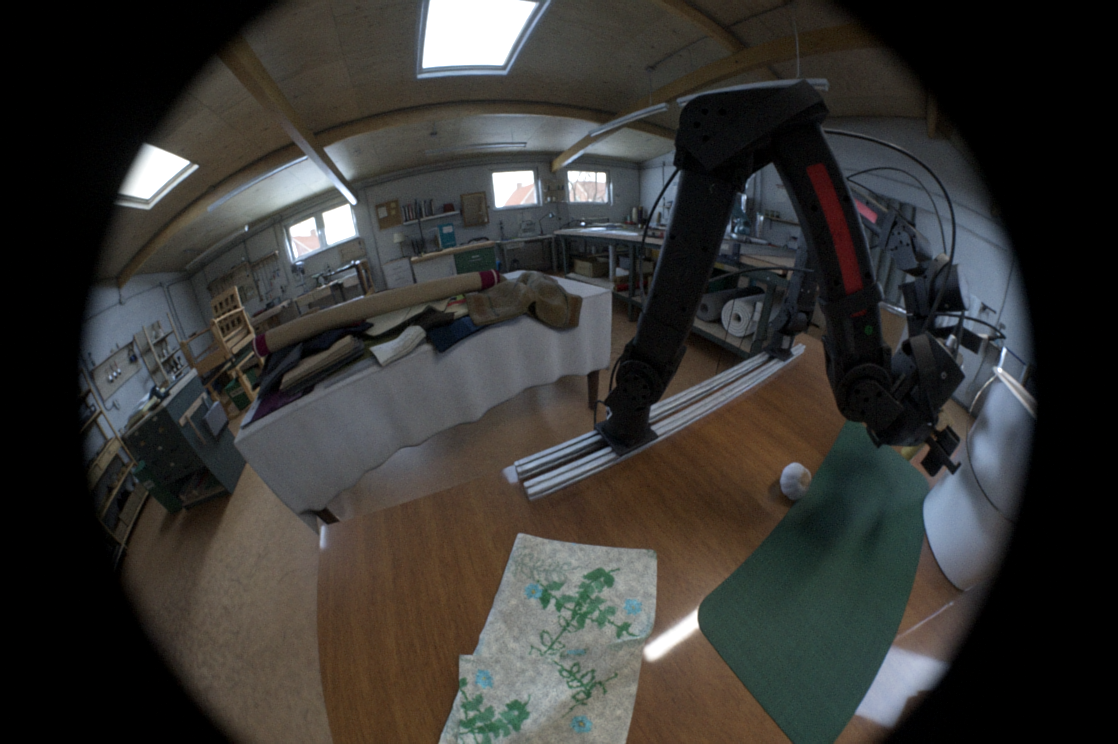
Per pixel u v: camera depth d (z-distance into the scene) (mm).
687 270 211
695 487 326
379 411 847
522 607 218
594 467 354
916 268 133
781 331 518
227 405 1836
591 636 190
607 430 383
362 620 190
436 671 160
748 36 666
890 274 1614
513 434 1539
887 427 138
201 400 904
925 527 134
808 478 256
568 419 1613
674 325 247
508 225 4668
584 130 3213
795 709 73
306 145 1206
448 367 942
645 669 160
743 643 155
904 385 112
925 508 151
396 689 135
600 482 352
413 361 849
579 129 3167
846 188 90
